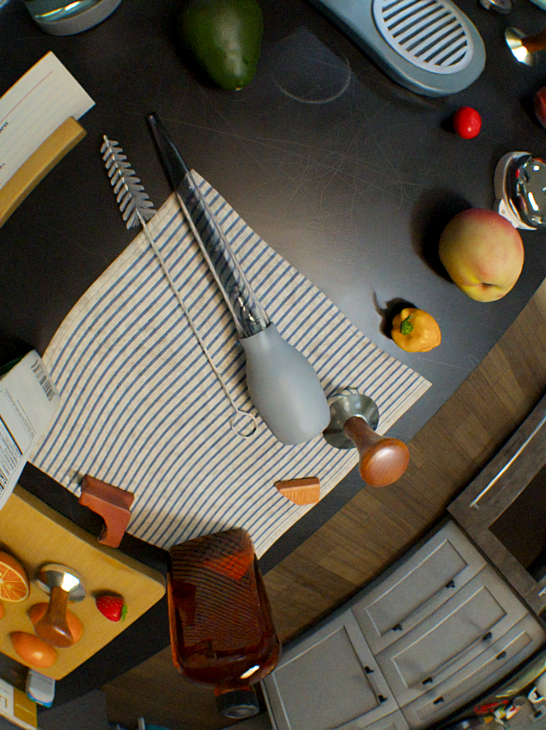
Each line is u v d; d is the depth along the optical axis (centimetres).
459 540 152.9
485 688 93.9
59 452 37.1
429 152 36.1
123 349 35.8
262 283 36.6
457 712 91.4
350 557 171.2
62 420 36.4
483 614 120.5
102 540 37.3
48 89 22.1
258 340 33.9
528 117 36.7
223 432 40.0
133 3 26.2
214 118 31.8
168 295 35.3
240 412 39.3
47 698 41.7
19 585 34.5
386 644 140.0
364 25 28.7
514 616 109.4
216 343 37.4
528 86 35.5
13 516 35.8
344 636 158.2
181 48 29.0
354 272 38.1
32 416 28.6
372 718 113.6
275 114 32.6
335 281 38.0
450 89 32.0
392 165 35.9
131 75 28.9
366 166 35.5
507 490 147.6
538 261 42.1
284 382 33.7
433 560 156.3
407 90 33.8
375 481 33.8
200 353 37.4
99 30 26.5
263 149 33.4
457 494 173.9
